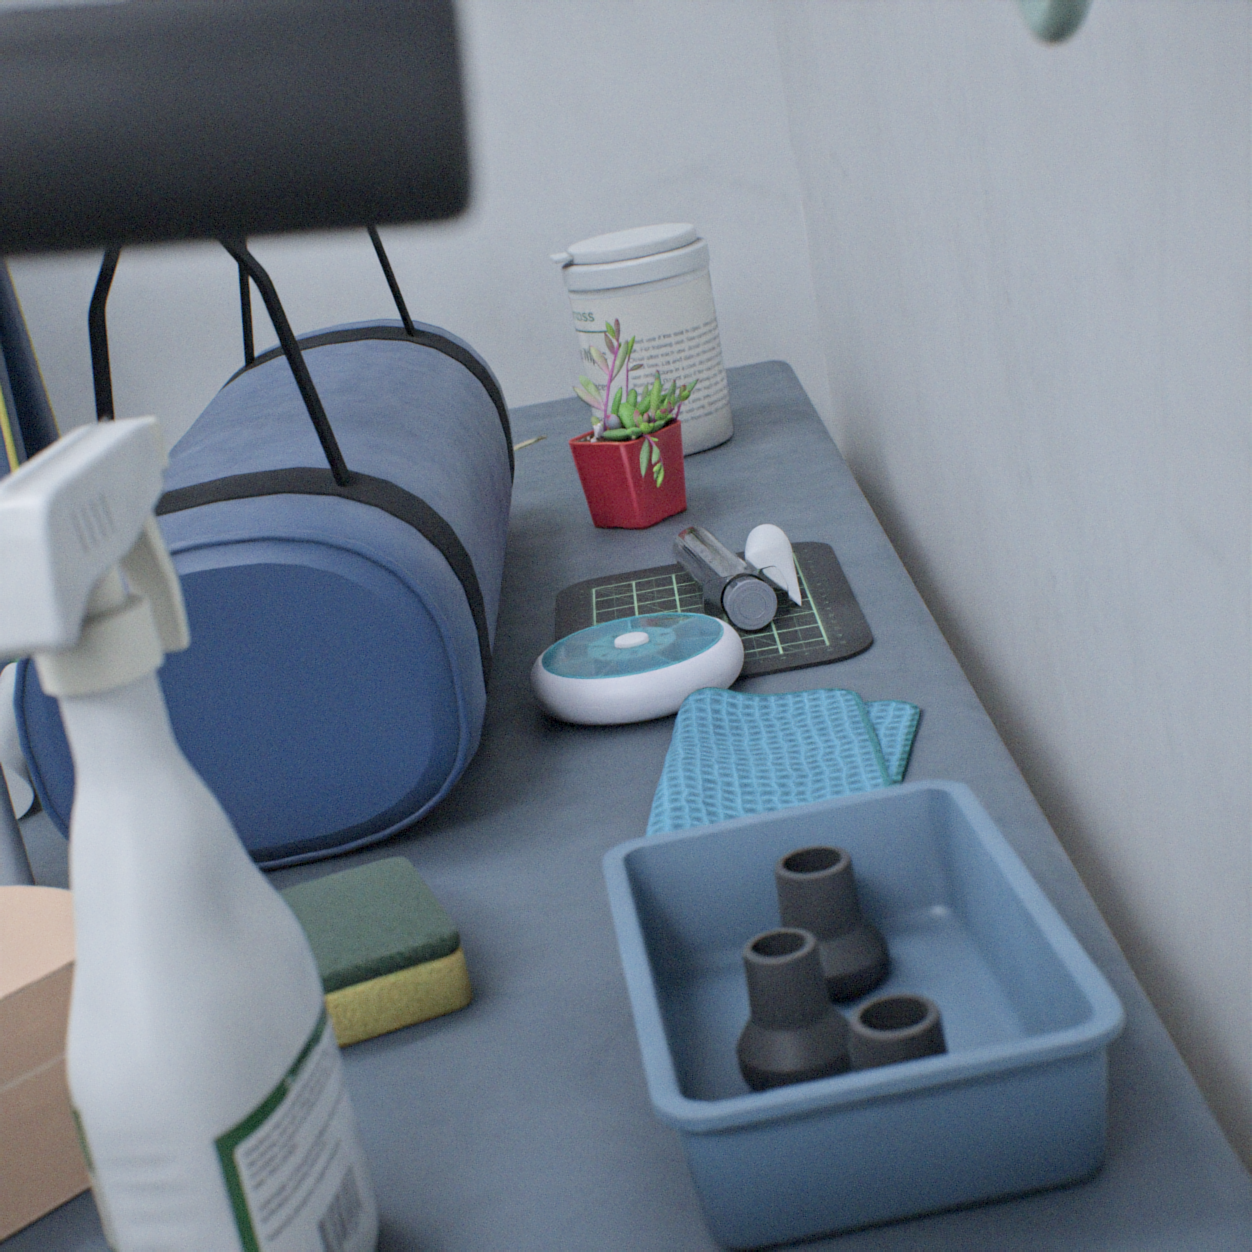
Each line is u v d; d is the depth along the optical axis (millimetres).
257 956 601
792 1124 606
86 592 553
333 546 932
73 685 567
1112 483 851
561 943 851
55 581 538
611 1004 793
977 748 966
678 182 2032
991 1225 617
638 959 700
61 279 2052
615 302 1604
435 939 800
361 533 945
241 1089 580
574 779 1023
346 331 1445
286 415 1177
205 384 2084
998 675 1272
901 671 1084
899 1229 623
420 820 1008
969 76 1009
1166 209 693
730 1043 742
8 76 239
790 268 2058
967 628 1375
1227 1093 841
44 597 537
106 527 568
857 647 1124
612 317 1609
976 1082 607
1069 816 1104
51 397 2086
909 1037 629
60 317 2063
